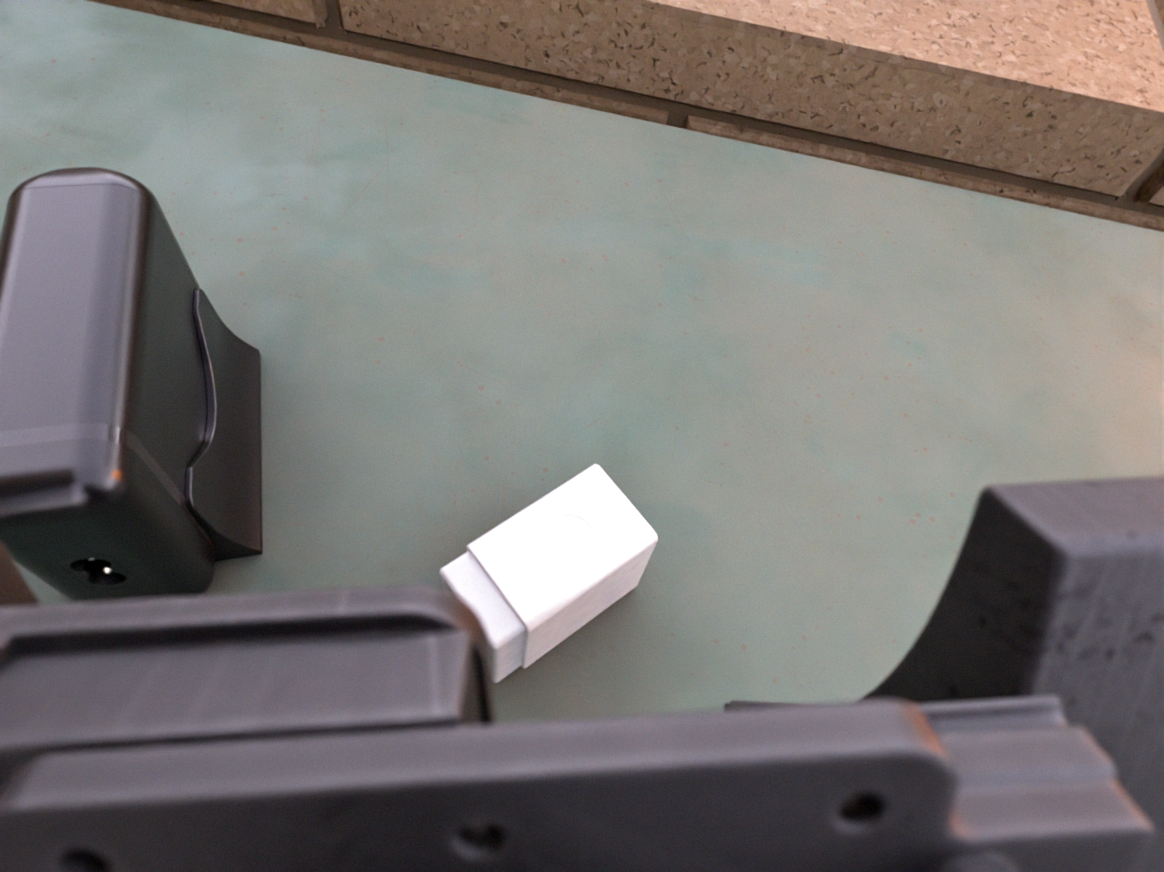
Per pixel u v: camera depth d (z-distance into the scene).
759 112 0.372
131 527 0.168
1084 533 0.058
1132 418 0.289
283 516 0.232
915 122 0.363
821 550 0.247
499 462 0.250
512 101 0.341
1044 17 0.370
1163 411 0.293
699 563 0.240
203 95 0.321
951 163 0.386
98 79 0.319
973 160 0.374
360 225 0.294
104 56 0.326
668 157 0.334
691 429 0.265
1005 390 0.289
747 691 0.222
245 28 0.389
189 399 0.208
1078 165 0.366
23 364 0.165
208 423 0.221
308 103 0.326
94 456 0.157
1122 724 0.064
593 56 0.363
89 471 0.156
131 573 0.184
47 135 0.300
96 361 0.168
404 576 0.227
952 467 0.269
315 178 0.304
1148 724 0.064
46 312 0.172
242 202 0.294
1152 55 0.364
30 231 0.183
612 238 0.306
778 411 0.273
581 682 0.218
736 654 0.227
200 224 0.286
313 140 0.315
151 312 0.188
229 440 0.228
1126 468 0.277
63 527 0.159
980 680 0.068
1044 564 0.058
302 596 0.052
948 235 0.329
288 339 0.265
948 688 0.074
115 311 0.176
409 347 0.269
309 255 0.284
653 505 0.248
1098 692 0.063
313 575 0.224
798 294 0.302
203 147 0.306
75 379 0.165
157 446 0.180
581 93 0.389
